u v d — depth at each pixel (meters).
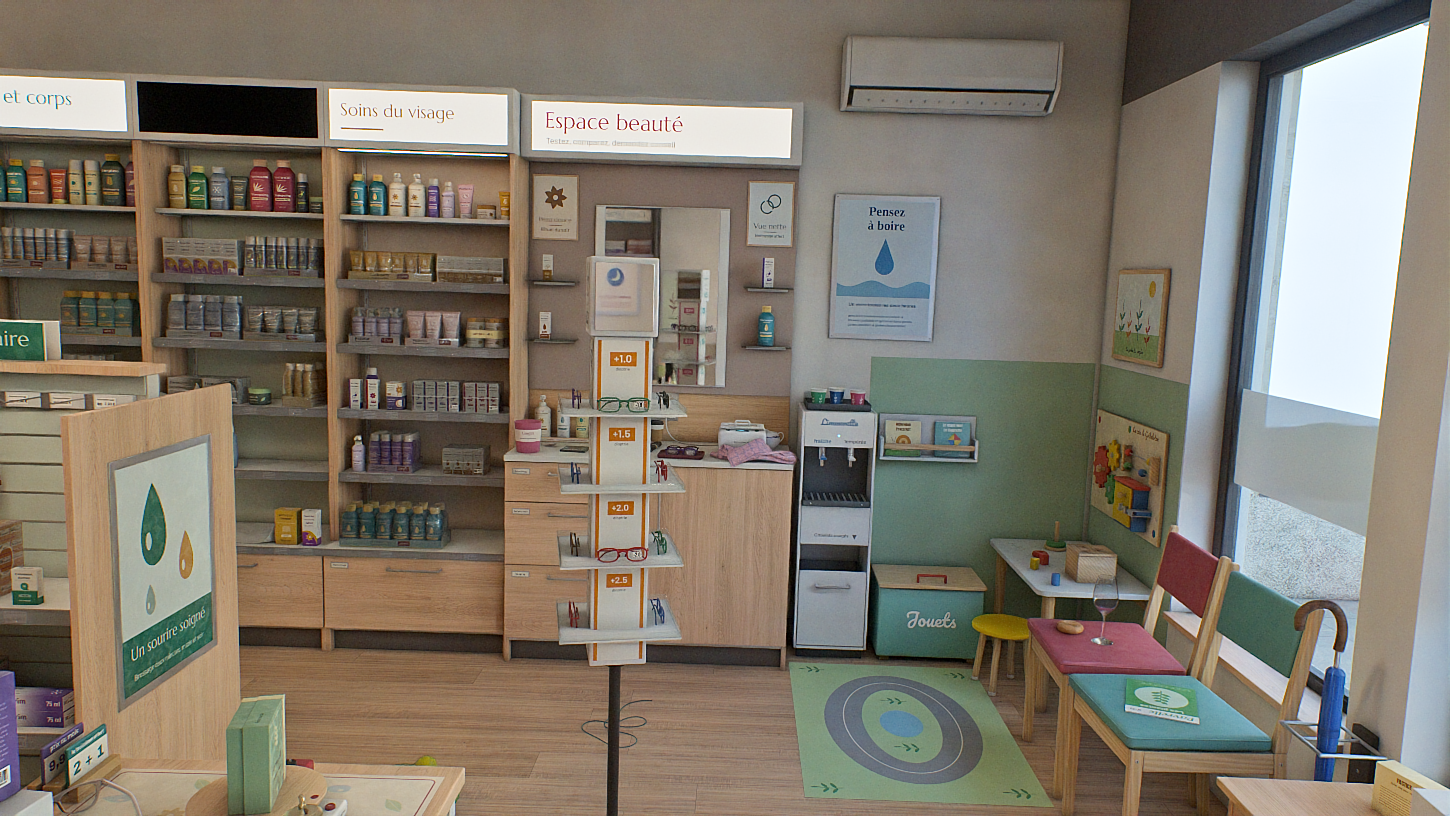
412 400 4.396
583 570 4.254
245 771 1.534
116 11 4.460
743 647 4.309
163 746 2.710
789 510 4.209
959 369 4.612
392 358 4.610
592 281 2.533
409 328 4.378
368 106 4.174
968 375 4.615
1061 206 4.513
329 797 1.688
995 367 4.609
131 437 2.517
